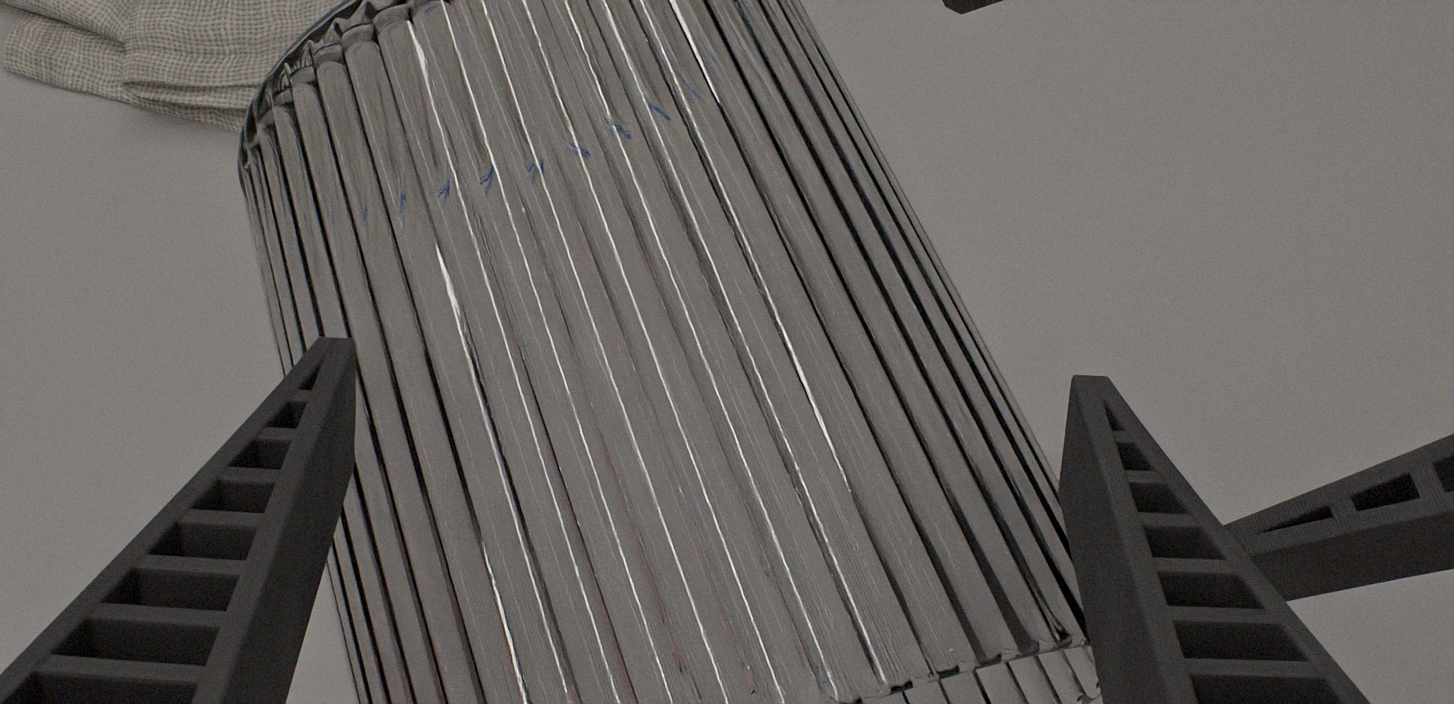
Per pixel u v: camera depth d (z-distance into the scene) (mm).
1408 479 272
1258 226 502
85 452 471
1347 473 472
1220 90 520
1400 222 503
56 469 469
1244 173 509
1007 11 530
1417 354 486
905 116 515
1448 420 478
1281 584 278
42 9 518
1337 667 215
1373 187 508
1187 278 495
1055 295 492
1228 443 475
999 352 485
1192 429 477
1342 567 276
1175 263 497
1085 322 489
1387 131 515
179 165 506
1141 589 228
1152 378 483
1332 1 534
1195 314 491
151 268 493
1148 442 258
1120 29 528
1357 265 497
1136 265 496
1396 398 481
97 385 479
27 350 483
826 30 527
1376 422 478
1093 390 271
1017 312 490
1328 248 499
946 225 501
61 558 459
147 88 503
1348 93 520
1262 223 502
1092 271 496
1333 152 512
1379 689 448
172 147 509
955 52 524
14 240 496
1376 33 529
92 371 480
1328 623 455
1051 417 478
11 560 458
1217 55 525
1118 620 236
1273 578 277
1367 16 532
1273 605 226
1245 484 470
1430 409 480
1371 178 509
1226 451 474
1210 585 232
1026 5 531
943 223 501
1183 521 242
